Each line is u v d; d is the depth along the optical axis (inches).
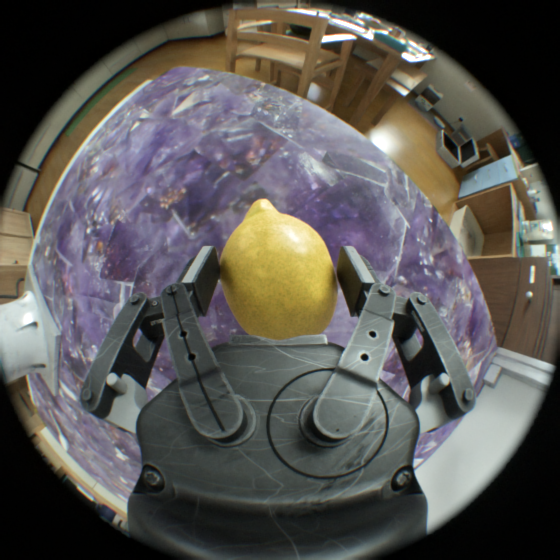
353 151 6.66
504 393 5.46
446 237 7.14
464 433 6.99
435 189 37.35
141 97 5.62
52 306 6.02
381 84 18.19
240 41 29.68
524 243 14.37
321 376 2.00
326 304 4.36
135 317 2.55
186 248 6.51
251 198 6.56
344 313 6.96
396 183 6.84
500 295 14.22
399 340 3.13
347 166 6.68
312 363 2.13
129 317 2.54
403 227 6.95
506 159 13.67
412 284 7.10
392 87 18.99
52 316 6.04
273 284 3.93
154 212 6.34
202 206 6.46
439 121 35.17
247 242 4.13
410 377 2.58
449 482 4.21
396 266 7.01
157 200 6.32
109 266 6.30
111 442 6.66
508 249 22.62
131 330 2.42
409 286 7.09
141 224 6.33
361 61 33.20
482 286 18.62
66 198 5.73
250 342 2.41
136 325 2.56
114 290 6.38
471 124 24.49
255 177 6.52
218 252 6.59
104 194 6.05
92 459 6.58
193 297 3.39
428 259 7.11
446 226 7.12
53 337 5.48
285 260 3.92
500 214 23.11
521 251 13.47
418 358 2.46
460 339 7.55
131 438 6.73
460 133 31.09
